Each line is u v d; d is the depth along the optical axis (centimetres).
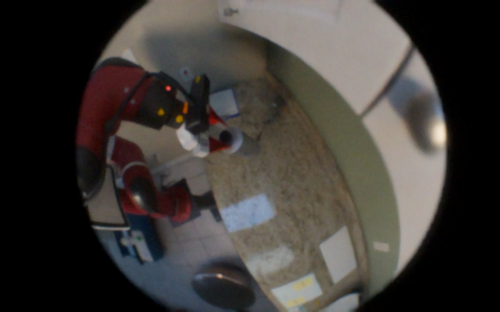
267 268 40.0
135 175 22.0
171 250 97.5
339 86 8.0
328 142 54.8
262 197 55.8
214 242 113.4
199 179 145.8
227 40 52.1
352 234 44.0
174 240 106.2
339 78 7.5
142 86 8.7
